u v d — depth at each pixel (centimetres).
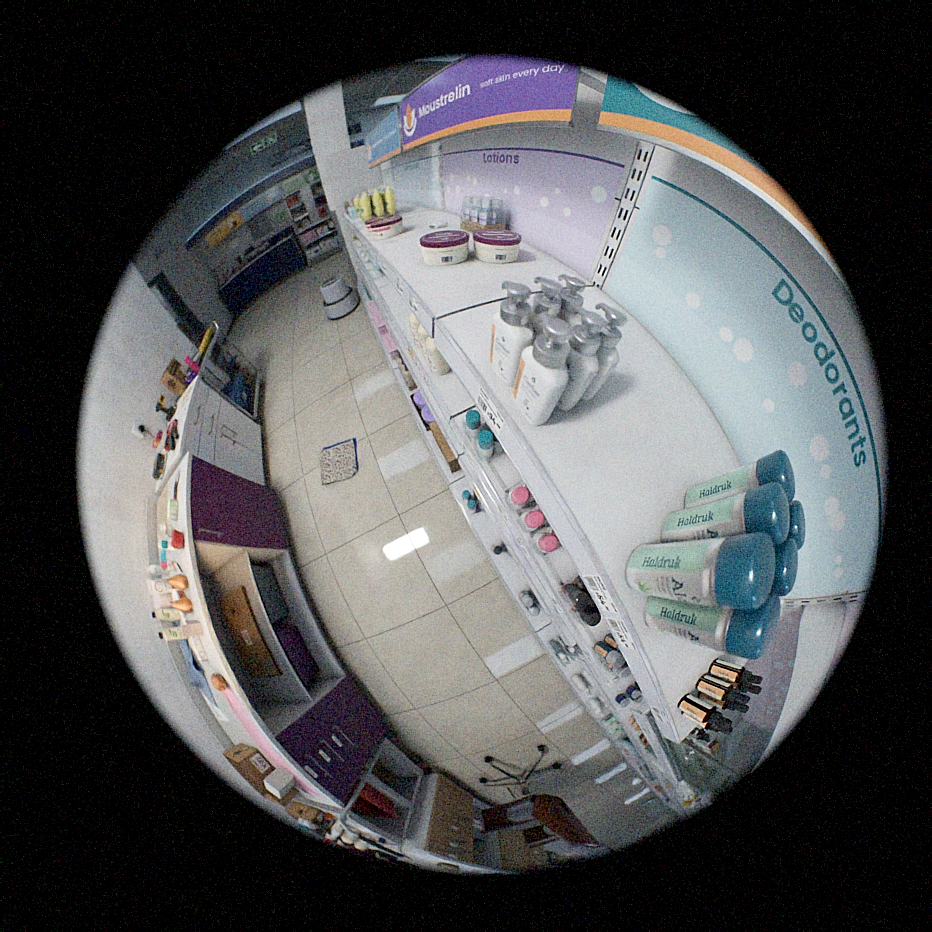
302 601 99.8
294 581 103.4
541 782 58.3
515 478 58.0
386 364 168.6
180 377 56.5
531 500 52.5
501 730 85.6
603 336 18.9
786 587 5.3
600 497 23.8
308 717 40.7
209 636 26.3
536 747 77.8
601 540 22.3
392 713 87.0
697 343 26.0
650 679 16.4
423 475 140.6
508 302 19.2
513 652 107.6
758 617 5.6
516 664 104.8
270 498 113.3
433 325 33.8
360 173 62.3
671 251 19.1
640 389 29.2
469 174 36.9
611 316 16.9
